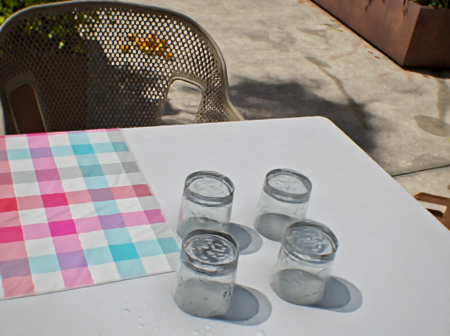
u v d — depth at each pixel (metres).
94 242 0.816
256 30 4.135
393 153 2.826
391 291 0.825
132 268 0.784
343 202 1.008
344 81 3.549
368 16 4.244
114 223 0.860
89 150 1.023
